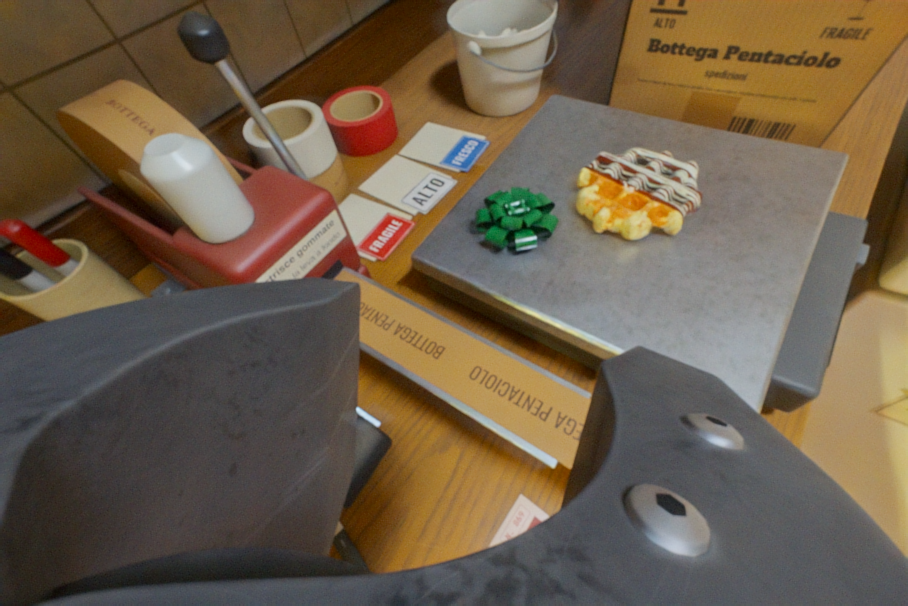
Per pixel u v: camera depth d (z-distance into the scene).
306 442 0.084
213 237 0.313
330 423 0.091
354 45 0.645
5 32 0.380
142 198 0.408
